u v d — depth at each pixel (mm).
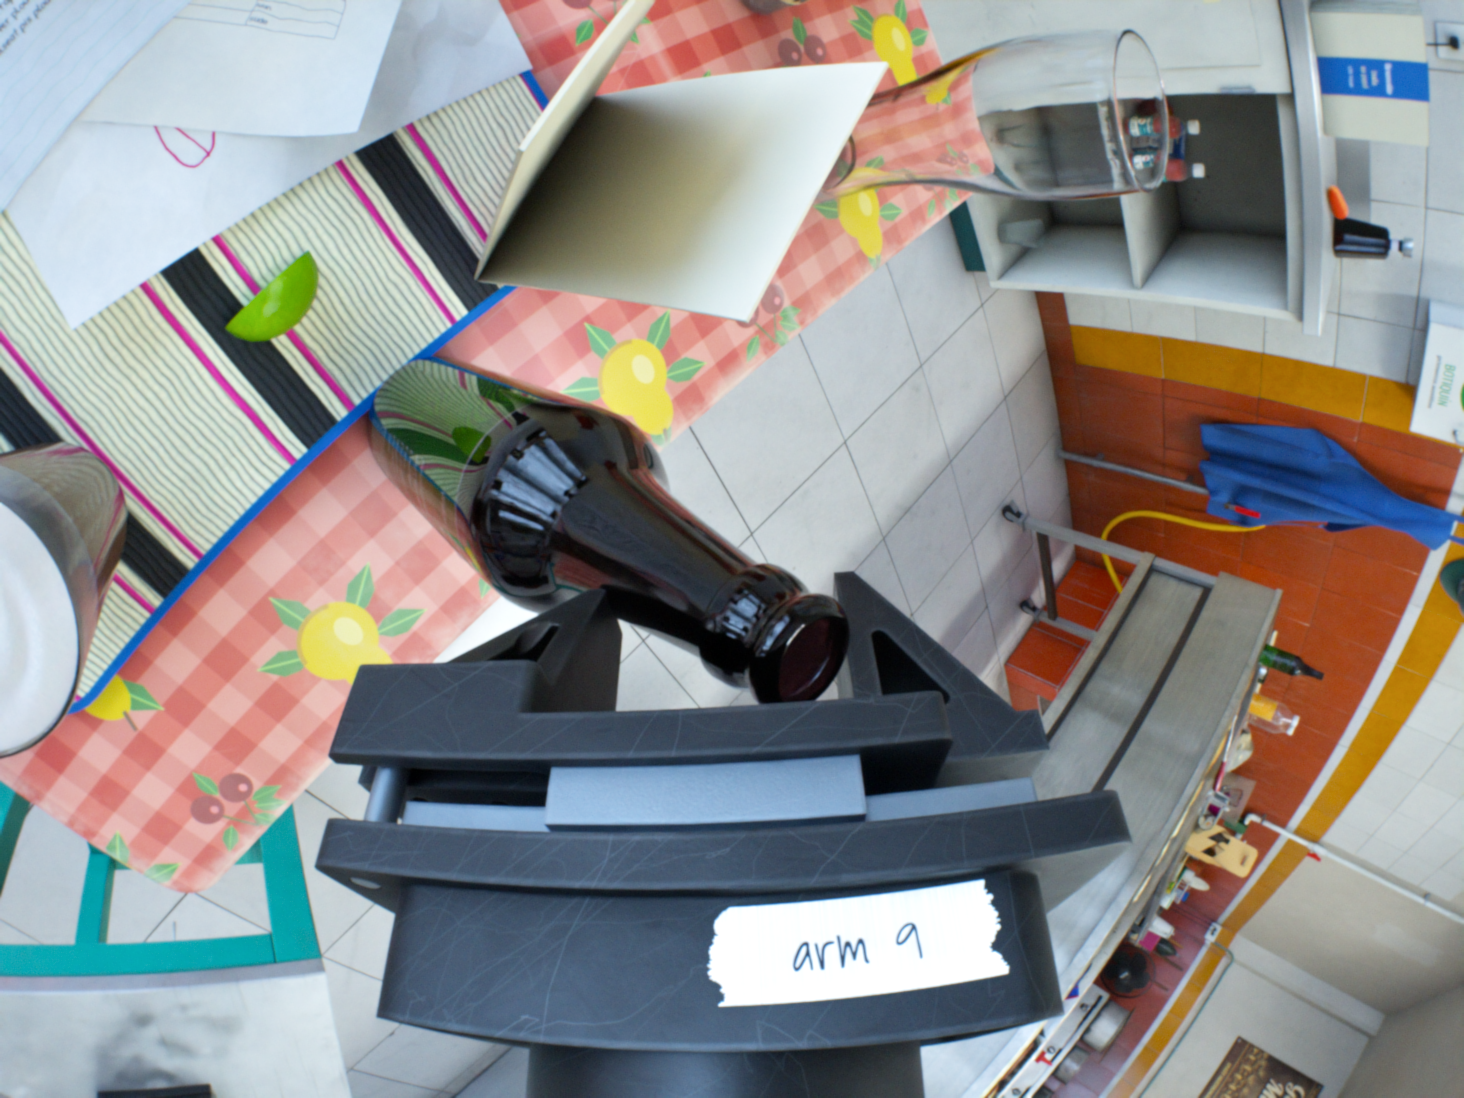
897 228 396
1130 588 1629
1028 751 99
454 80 219
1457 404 877
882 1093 60
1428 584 1257
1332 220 872
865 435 1545
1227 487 1681
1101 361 1826
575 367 301
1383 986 2368
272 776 263
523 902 71
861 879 66
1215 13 656
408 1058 1274
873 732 79
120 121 148
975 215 1393
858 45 332
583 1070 62
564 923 69
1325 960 2791
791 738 80
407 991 63
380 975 1168
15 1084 205
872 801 80
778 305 359
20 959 234
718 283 179
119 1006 259
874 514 1655
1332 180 830
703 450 1284
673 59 274
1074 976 1047
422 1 197
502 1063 1431
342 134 201
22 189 134
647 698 1386
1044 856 64
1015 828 67
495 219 172
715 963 64
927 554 1852
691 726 82
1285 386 1357
